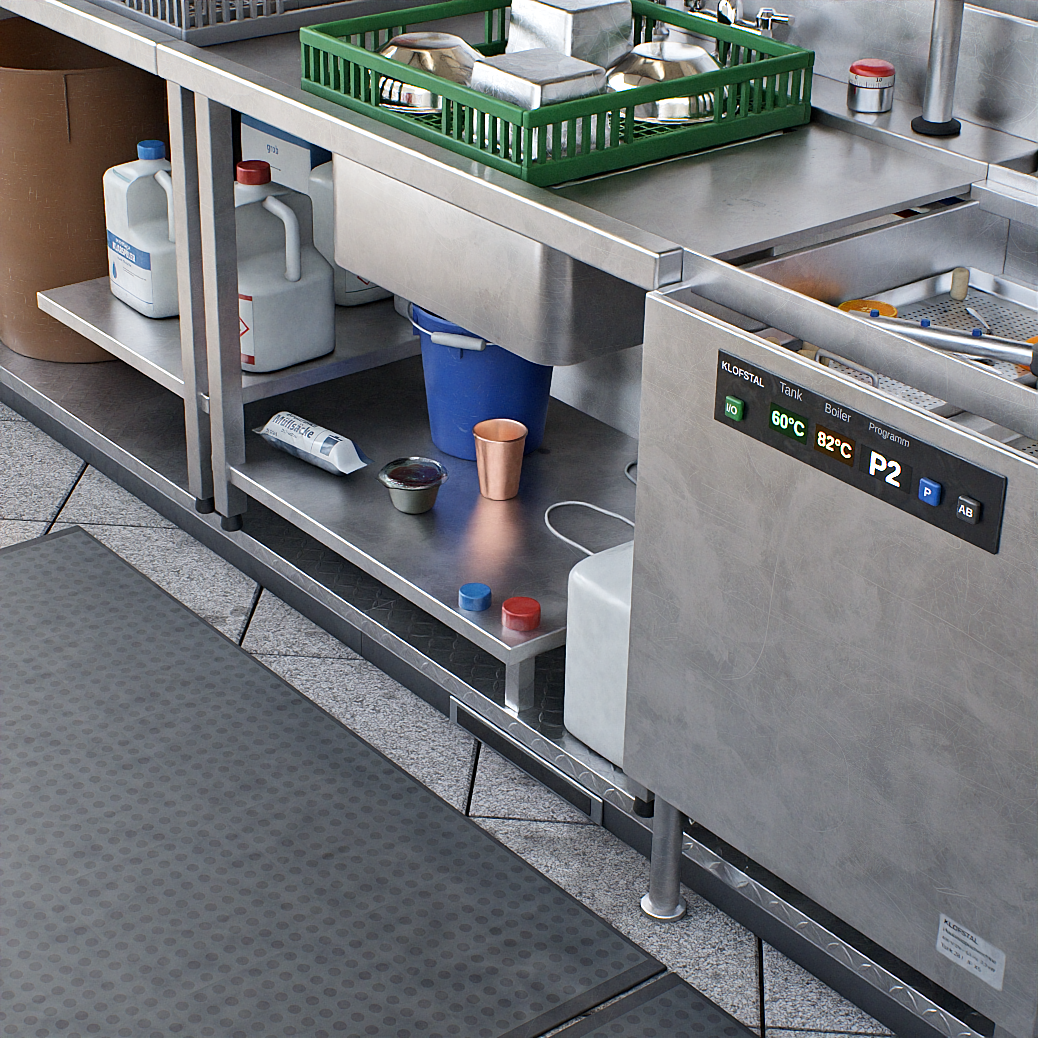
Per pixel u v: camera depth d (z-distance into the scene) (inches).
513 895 111.75
